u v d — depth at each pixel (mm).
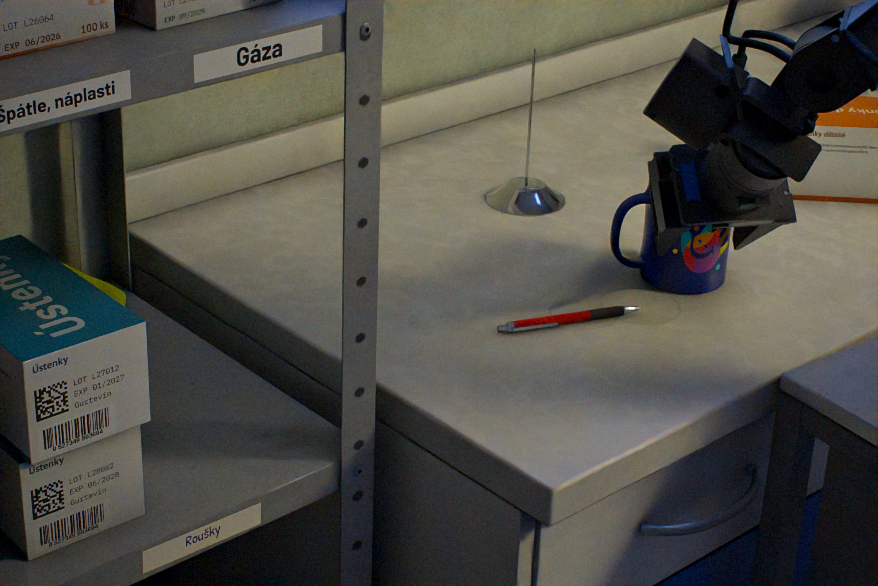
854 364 1456
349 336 1340
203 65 1150
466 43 1937
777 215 1483
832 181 1786
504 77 1977
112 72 1103
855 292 1608
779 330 1535
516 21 1980
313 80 1801
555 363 1466
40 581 1234
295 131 1789
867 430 1372
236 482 1357
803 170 1385
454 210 1743
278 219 1708
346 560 1438
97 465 1264
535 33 2009
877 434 1364
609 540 1420
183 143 1714
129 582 1279
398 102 1876
